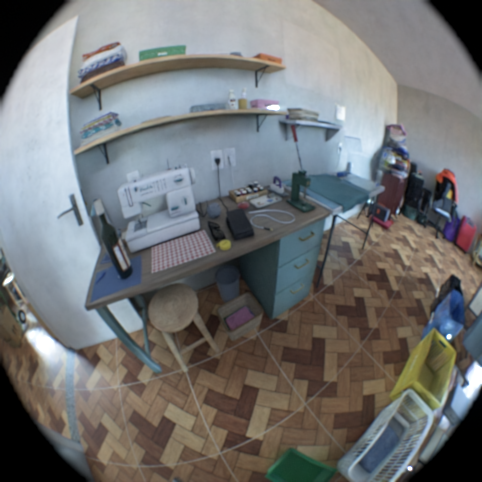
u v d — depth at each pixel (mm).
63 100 317
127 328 1035
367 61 1318
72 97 417
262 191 1135
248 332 1157
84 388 532
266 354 1011
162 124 813
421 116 1723
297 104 1203
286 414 666
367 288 1346
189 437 534
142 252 711
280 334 1127
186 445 485
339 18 844
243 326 1058
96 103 546
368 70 1397
